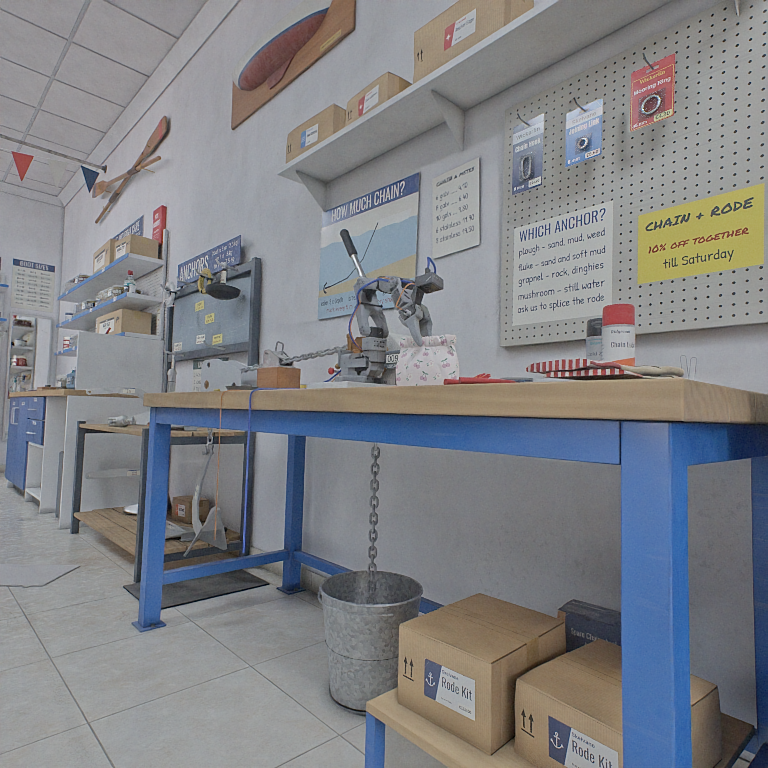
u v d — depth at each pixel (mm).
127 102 4445
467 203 1796
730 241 1200
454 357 993
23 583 2335
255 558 2206
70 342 5079
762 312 1149
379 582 1648
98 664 1639
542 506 1534
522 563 1573
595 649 1081
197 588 2308
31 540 3099
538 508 1543
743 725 1066
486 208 1744
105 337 3584
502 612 1181
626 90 1397
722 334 1223
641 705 645
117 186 4961
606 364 735
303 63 2606
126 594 2242
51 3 3412
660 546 637
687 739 646
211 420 1585
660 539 638
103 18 3515
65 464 3415
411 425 960
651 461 650
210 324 3244
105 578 2444
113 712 1387
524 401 763
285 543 2345
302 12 2524
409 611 1416
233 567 2139
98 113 4630
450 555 1777
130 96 4359
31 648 1740
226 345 3008
